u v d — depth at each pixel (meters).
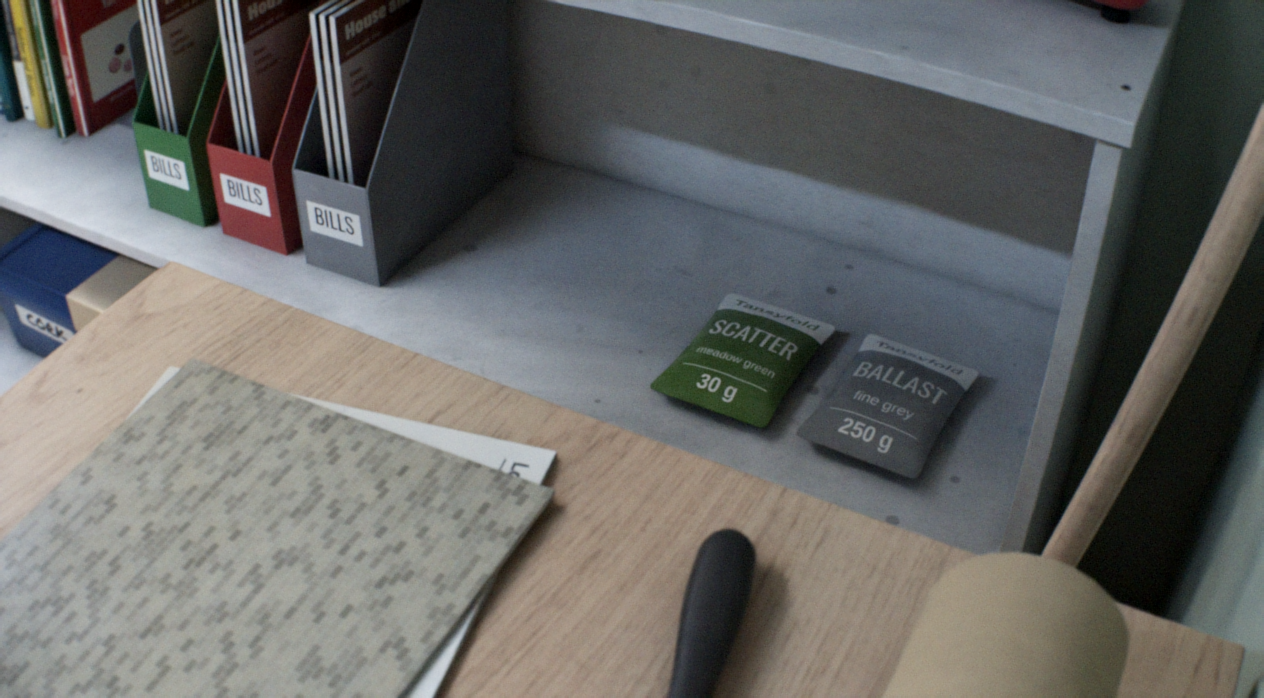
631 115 1.372
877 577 0.536
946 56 0.789
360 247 1.251
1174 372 0.630
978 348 1.199
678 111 1.340
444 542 0.543
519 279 1.282
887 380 1.109
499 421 0.612
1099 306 0.944
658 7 0.850
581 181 1.425
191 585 0.519
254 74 1.236
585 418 0.614
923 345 1.202
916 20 0.832
